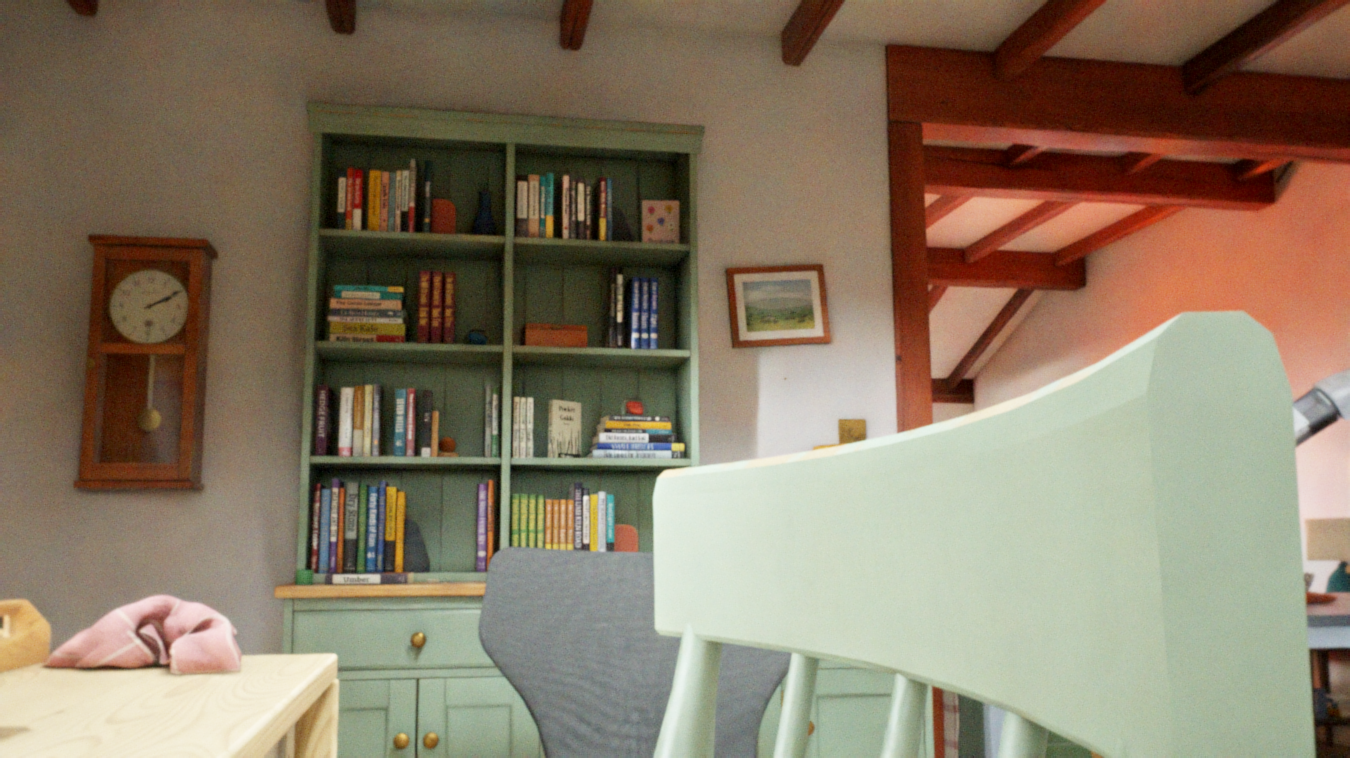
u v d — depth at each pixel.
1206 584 0.198
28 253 3.204
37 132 3.252
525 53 3.537
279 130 3.371
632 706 2.456
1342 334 5.333
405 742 2.751
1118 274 7.159
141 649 1.244
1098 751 0.250
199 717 0.890
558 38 3.563
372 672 2.793
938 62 3.754
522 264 3.434
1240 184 5.770
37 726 0.848
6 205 3.211
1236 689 0.195
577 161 3.508
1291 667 0.195
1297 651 0.195
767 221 3.601
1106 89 3.850
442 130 3.208
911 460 0.393
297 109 3.389
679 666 0.574
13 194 3.218
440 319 3.187
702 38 3.648
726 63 3.650
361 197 3.193
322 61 3.423
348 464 3.104
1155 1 3.454
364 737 2.777
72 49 3.300
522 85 3.521
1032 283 7.462
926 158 5.479
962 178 5.500
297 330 3.303
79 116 3.278
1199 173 5.729
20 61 3.270
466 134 3.220
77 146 3.265
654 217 3.390
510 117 3.235
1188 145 3.944
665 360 3.321
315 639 2.780
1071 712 0.262
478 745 2.821
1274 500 0.199
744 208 3.593
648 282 3.309
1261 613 0.197
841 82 3.712
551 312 3.429
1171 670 0.197
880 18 3.559
